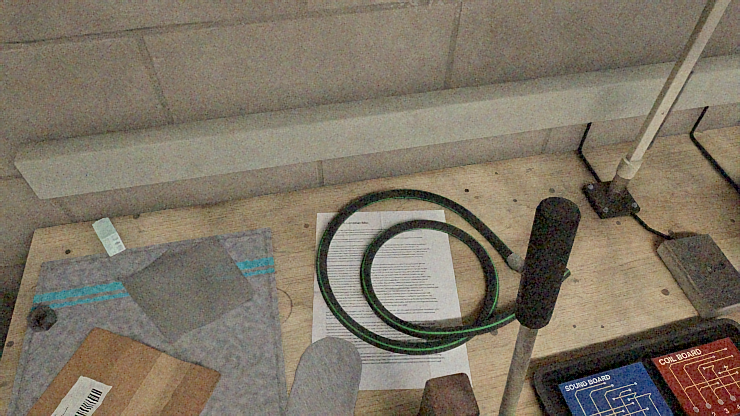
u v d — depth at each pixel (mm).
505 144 905
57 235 820
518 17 712
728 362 668
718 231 830
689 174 912
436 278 771
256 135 726
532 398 657
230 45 657
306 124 730
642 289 760
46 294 746
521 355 389
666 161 932
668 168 921
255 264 782
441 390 492
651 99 833
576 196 877
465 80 778
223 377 669
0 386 663
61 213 817
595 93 798
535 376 655
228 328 714
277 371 675
